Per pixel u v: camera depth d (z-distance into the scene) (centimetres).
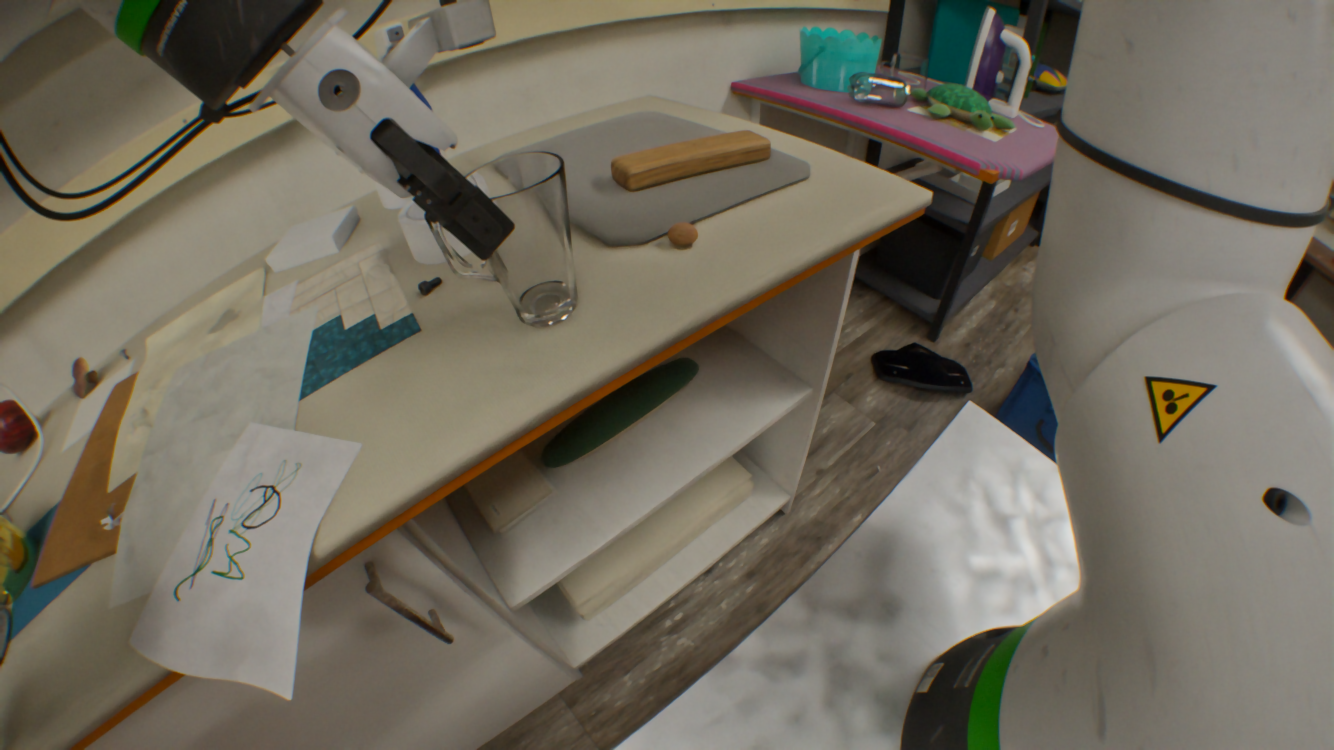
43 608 20.0
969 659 22.7
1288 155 7.0
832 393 152.5
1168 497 10.2
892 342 167.4
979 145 71.0
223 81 13.4
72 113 26.1
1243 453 8.3
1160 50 8.5
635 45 76.9
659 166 49.3
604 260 44.0
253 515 27.1
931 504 33.5
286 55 43.0
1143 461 11.5
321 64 15.7
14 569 20.0
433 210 24.3
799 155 60.5
